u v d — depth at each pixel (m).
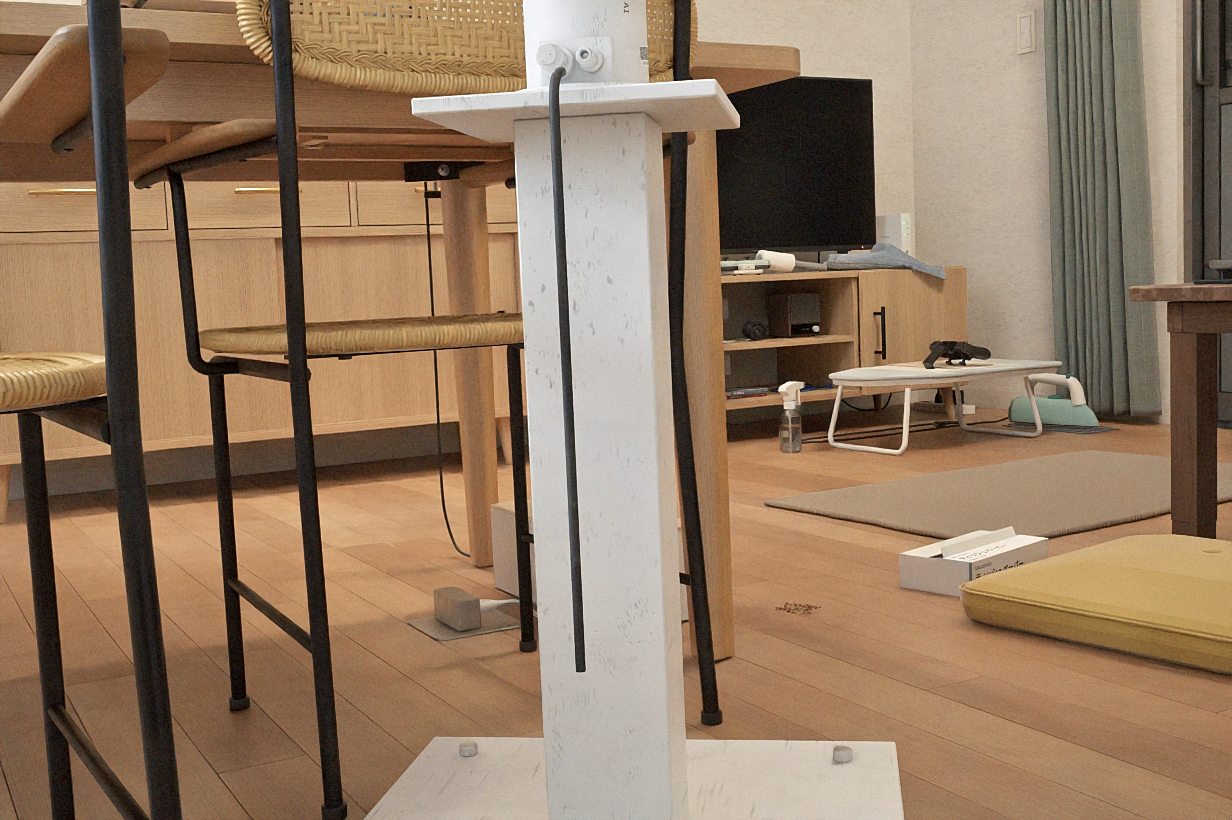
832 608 1.871
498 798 1.200
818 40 4.333
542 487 1.041
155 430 3.011
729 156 3.918
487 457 2.220
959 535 2.285
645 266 1.011
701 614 1.406
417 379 3.327
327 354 1.261
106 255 0.734
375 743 1.396
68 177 1.893
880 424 4.033
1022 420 3.815
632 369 1.020
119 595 2.146
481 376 2.202
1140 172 3.657
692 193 1.579
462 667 1.660
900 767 1.267
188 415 3.044
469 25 1.221
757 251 3.988
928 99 4.469
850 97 4.120
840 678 1.550
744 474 3.149
